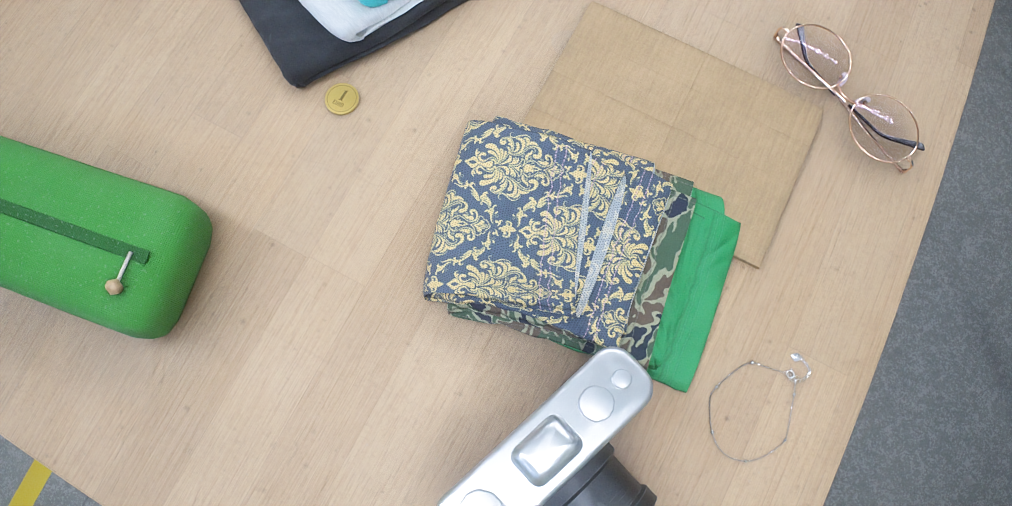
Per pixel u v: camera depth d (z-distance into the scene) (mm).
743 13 529
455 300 449
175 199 434
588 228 457
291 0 518
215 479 436
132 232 422
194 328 461
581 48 514
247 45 518
